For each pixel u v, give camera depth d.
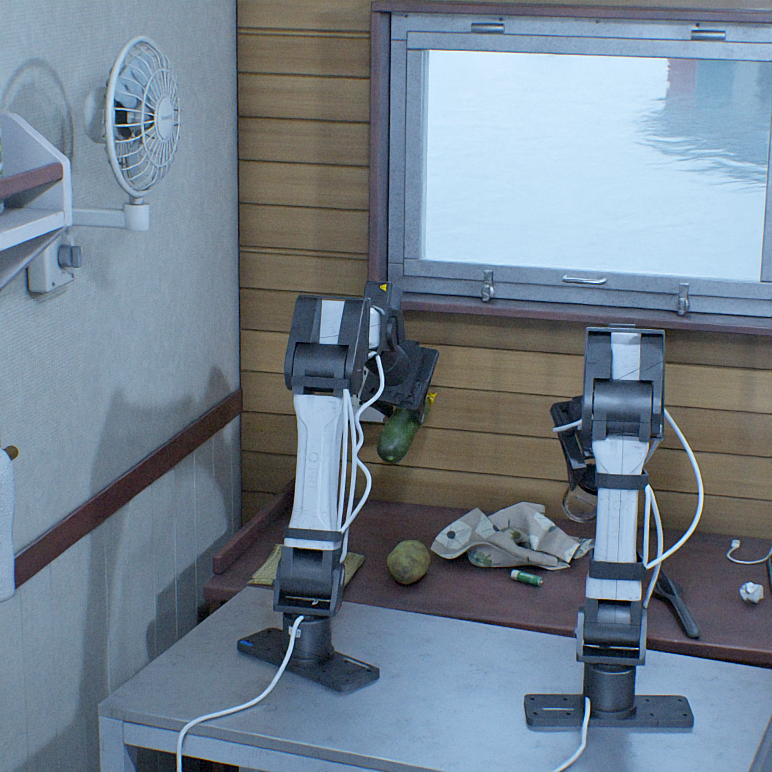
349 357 2.248
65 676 2.384
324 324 2.316
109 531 2.488
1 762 2.218
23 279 2.170
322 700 2.187
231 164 2.846
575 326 2.795
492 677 2.258
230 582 2.586
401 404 2.658
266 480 3.000
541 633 2.396
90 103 2.105
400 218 2.815
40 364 2.234
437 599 2.534
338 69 2.791
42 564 2.272
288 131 2.837
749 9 2.608
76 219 2.166
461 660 2.307
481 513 2.723
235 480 2.989
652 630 2.437
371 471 2.947
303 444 2.260
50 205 1.943
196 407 2.781
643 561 2.104
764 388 2.742
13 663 2.228
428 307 2.779
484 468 2.894
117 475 2.500
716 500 2.806
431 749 2.064
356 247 2.856
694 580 2.619
